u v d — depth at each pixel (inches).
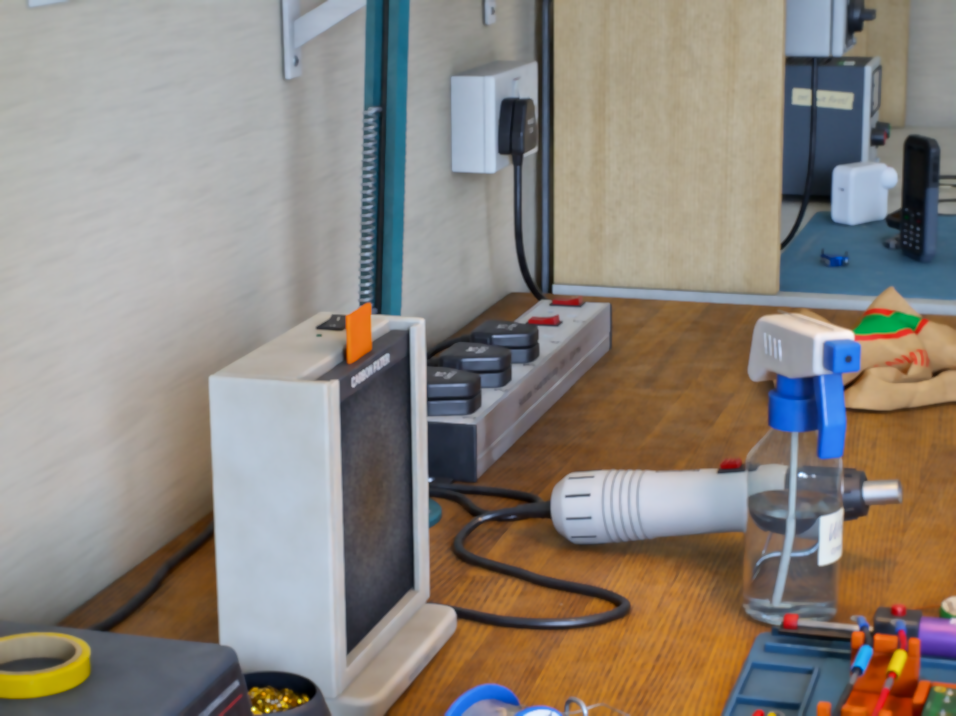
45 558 44.94
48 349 44.50
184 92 50.34
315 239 59.46
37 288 43.88
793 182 99.19
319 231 59.73
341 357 40.55
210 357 52.80
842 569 48.19
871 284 79.82
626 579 47.67
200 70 51.16
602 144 79.00
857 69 97.09
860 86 97.23
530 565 48.68
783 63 76.55
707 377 66.11
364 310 40.73
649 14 77.28
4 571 43.25
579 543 49.83
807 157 98.72
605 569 48.35
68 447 45.66
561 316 67.62
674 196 78.63
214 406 38.64
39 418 44.30
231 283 53.81
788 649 42.77
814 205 98.49
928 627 42.03
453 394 55.49
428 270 69.84
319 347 40.71
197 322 51.90
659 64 77.61
